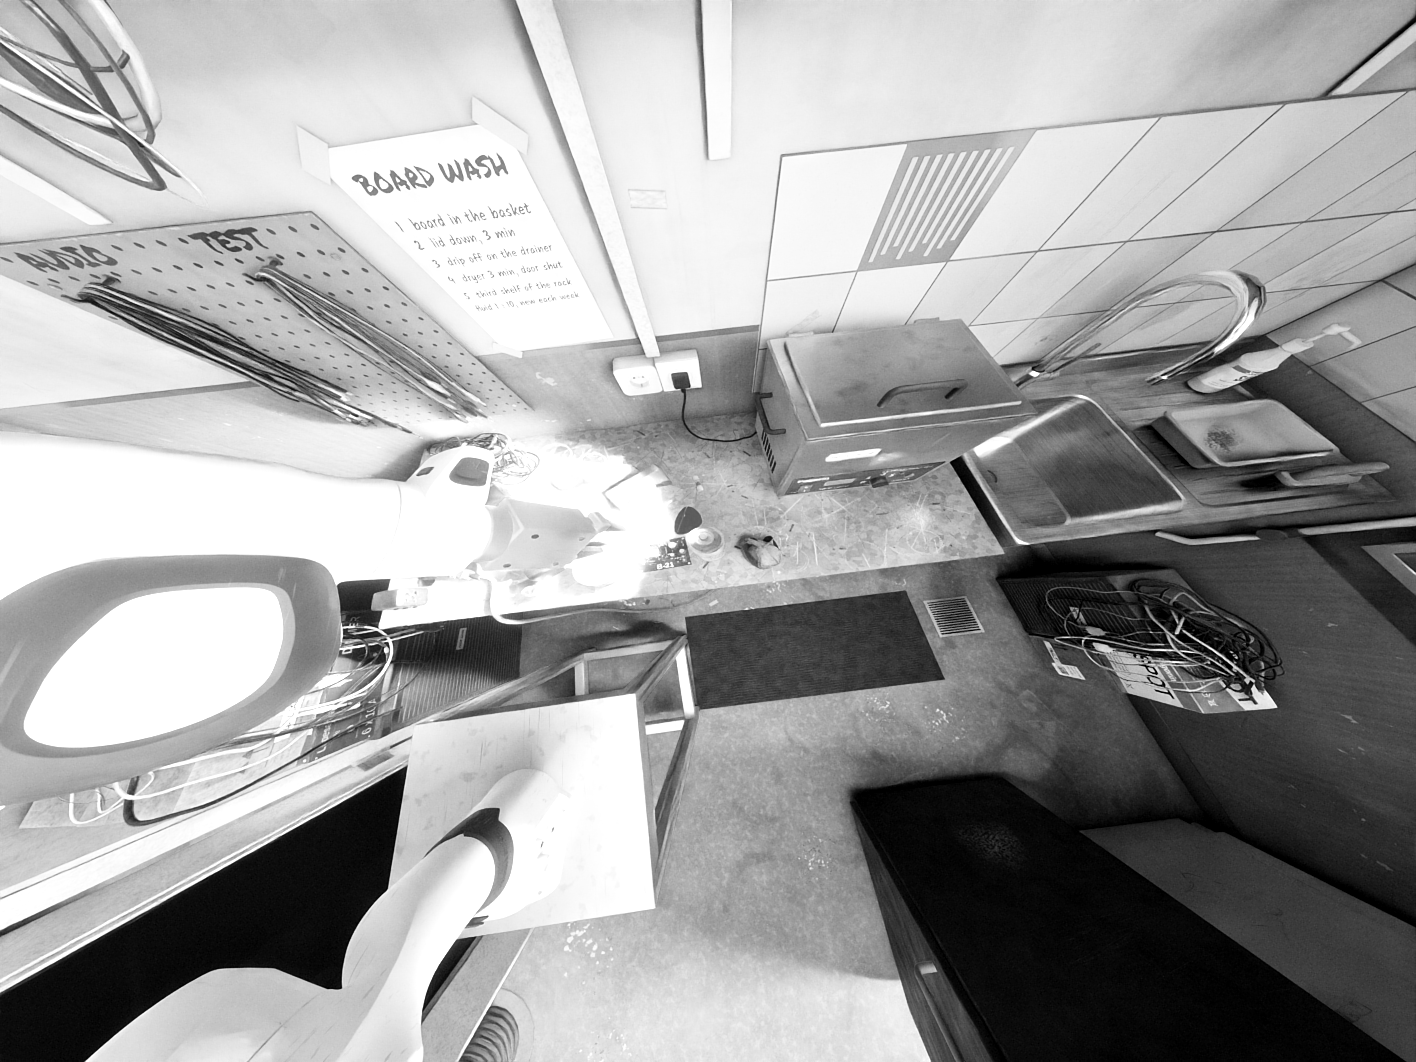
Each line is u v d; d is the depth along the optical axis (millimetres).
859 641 1318
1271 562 825
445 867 383
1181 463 708
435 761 577
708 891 1026
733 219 394
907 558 655
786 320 555
